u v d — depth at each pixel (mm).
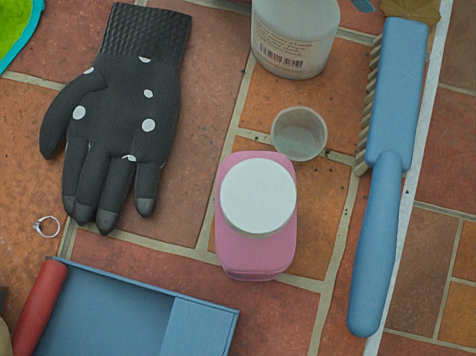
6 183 616
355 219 610
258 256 450
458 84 1274
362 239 540
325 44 550
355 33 640
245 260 453
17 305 598
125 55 609
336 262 605
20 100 628
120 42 614
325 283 602
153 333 591
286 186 406
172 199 613
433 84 631
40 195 614
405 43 575
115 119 597
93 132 602
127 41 612
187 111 626
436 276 1217
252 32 589
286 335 594
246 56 634
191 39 637
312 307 598
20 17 630
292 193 405
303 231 608
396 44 575
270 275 531
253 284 601
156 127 595
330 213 611
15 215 611
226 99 628
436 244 1226
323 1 494
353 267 543
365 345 594
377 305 530
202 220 610
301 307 598
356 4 481
